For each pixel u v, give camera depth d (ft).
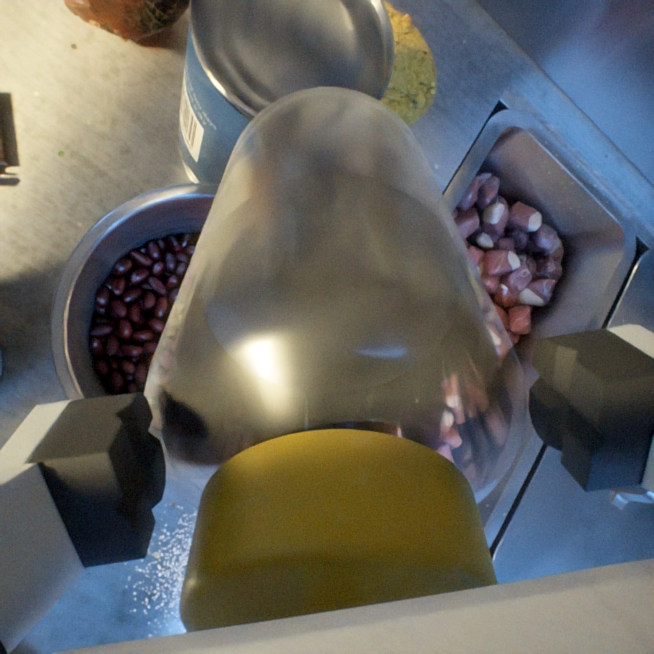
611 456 0.213
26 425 0.211
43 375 0.873
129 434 0.222
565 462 0.235
